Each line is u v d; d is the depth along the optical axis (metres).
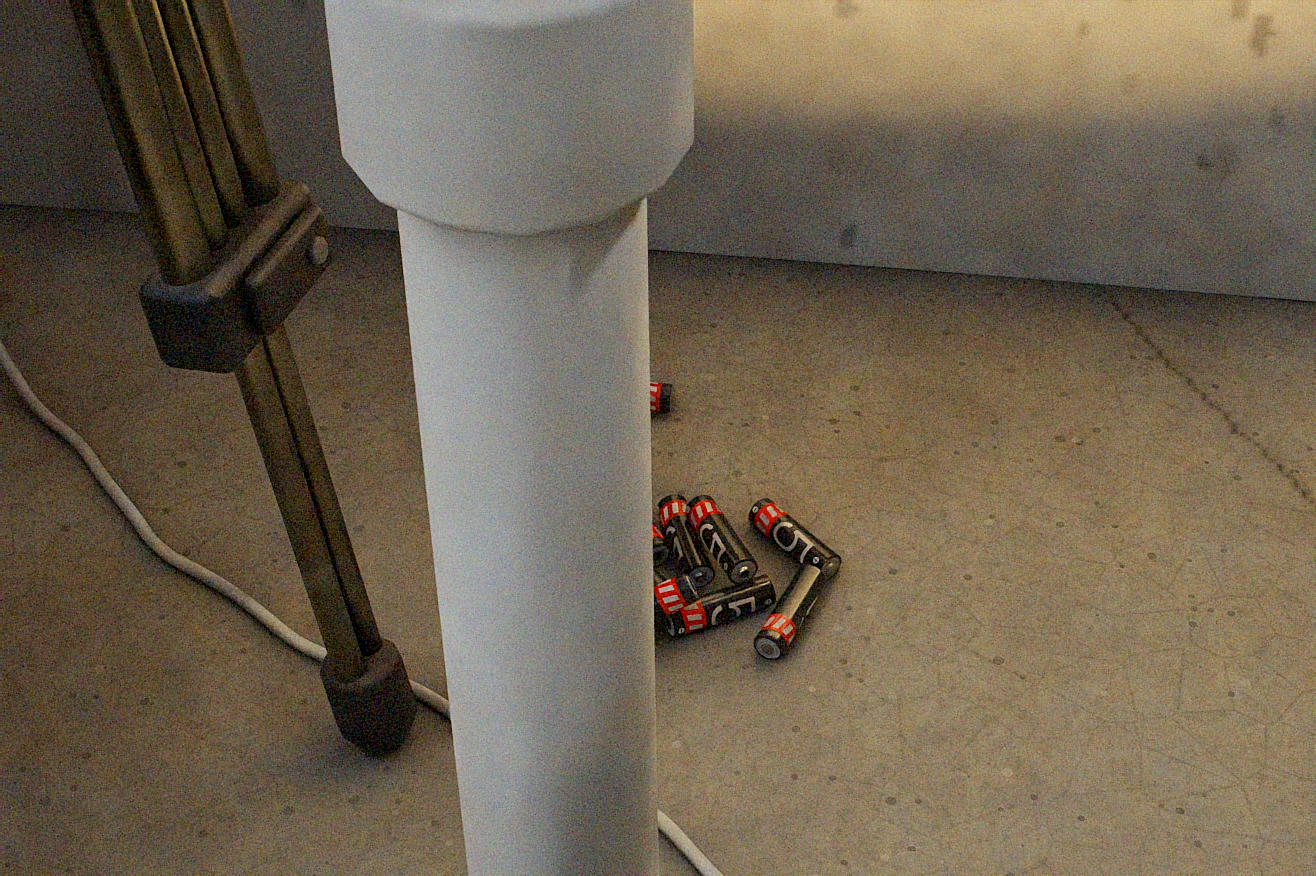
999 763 0.989
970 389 1.161
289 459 0.878
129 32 0.743
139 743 0.986
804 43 1.140
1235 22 1.109
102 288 1.205
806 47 1.142
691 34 0.345
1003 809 0.971
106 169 1.232
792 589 1.040
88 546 1.069
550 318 0.364
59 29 1.174
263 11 1.156
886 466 1.119
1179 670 1.029
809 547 1.060
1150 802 0.975
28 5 1.166
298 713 1.000
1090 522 1.095
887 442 1.132
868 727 1.001
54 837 0.949
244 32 1.166
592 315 0.367
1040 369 1.173
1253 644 1.041
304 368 1.162
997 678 1.023
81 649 1.024
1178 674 1.027
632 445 0.394
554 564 0.400
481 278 0.358
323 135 1.204
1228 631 1.046
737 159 1.191
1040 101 1.150
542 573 0.401
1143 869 0.950
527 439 0.380
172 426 1.129
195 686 1.010
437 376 0.378
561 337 0.367
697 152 1.190
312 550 0.906
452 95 0.327
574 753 0.434
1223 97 1.138
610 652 0.421
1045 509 1.100
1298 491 1.113
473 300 0.362
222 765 0.978
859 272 1.226
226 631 1.033
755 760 0.987
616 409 0.384
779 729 1.000
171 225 0.786
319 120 1.198
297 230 0.831
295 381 0.874
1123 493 1.110
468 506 0.394
